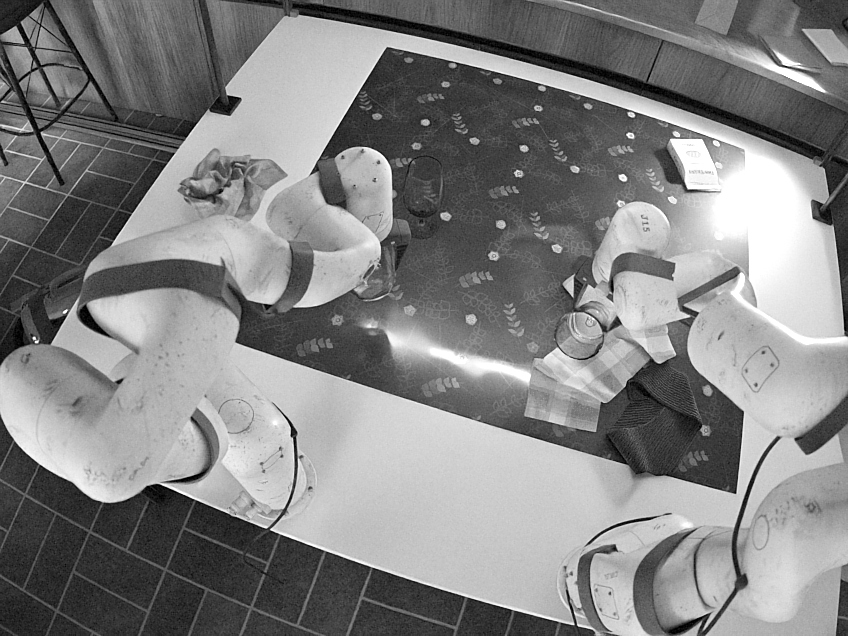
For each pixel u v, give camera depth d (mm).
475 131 1387
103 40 1977
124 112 2419
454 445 1016
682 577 522
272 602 1513
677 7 1417
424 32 1632
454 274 1186
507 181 1313
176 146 2306
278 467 773
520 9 1465
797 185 1378
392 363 1086
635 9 1388
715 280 638
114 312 447
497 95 1457
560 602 889
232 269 543
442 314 1140
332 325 1119
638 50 1447
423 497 970
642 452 1005
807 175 1401
